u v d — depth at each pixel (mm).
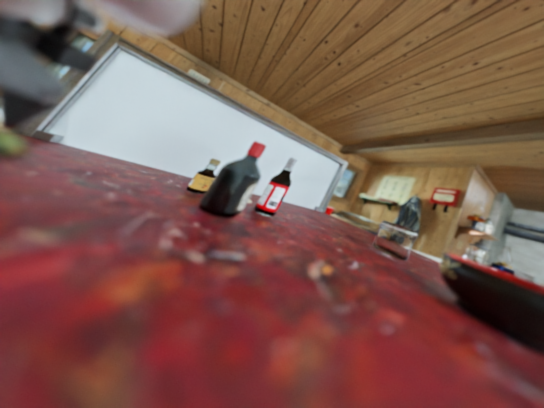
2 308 68
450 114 1103
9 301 71
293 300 131
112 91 563
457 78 845
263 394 67
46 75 146
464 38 672
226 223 263
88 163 370
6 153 126
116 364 62
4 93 143
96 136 555
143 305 88
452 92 934
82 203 178
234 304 108
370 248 424
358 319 133
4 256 91
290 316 113
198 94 692
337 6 701
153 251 136
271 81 1364
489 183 1920
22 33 141
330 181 1157
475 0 559
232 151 790
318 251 269
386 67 909
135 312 83
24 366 55
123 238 140
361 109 1355
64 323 70
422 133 1418
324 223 609
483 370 120
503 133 1015
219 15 917
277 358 83
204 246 170
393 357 106
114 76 561
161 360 68
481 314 201
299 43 933
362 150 1982
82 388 54
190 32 1111
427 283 284
